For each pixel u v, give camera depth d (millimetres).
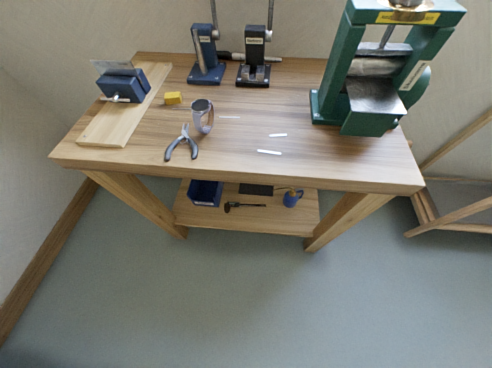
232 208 1009
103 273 1055
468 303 964
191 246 1126
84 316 953
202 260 1085
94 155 446
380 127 416
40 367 856
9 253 903
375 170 415
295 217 979
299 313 950
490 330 907
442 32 324
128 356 872
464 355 861
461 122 835
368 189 427
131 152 450
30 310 969
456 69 659
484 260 1069
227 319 940
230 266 1067
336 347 880
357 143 457
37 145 978
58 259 1096
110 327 929
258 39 530
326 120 477
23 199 939
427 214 1022
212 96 560
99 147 459
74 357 872
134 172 467
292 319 937
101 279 1040
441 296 981
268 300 980
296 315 946
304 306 965
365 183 407
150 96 544
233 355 870
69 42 710
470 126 817
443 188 1099
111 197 1304
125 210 1252
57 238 1101
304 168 420
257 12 580
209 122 490
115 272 1057
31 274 989
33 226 989
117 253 1110
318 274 1041
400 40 604
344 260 1077
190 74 593
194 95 563
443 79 691
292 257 1088
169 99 529
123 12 613
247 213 994
